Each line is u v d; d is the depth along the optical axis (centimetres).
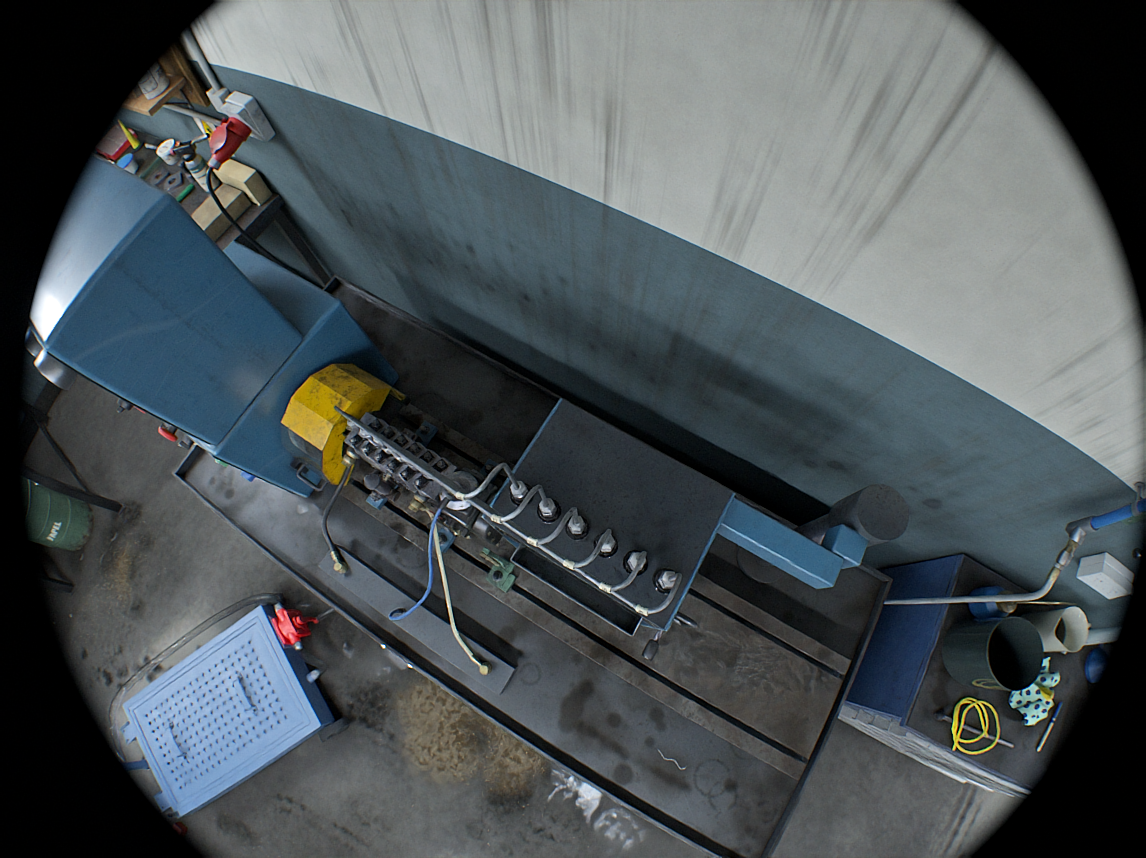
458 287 152.9
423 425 129.2
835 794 175.2
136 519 214.0
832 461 121.0
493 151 91.3
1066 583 104.0
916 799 172.7
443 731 185.4
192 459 137.5
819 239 70.2
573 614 116.1
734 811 107.5
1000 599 91.9
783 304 85.6
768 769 110.6
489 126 86.0
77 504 205.5
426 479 99.4
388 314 154.5
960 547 120.1
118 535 211.1
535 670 119.1
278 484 120.1
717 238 81.1
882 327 77.3
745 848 104.4
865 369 87.6
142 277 66.8
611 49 61.5
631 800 108.8
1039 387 67.7
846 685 114.5
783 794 108.5
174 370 79.7
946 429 88.0
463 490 73.9
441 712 187.8
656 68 60.8
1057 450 75.0
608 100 69.0
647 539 73.0
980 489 96.3
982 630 100.9
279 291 110.3
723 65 55.9
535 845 171.1
